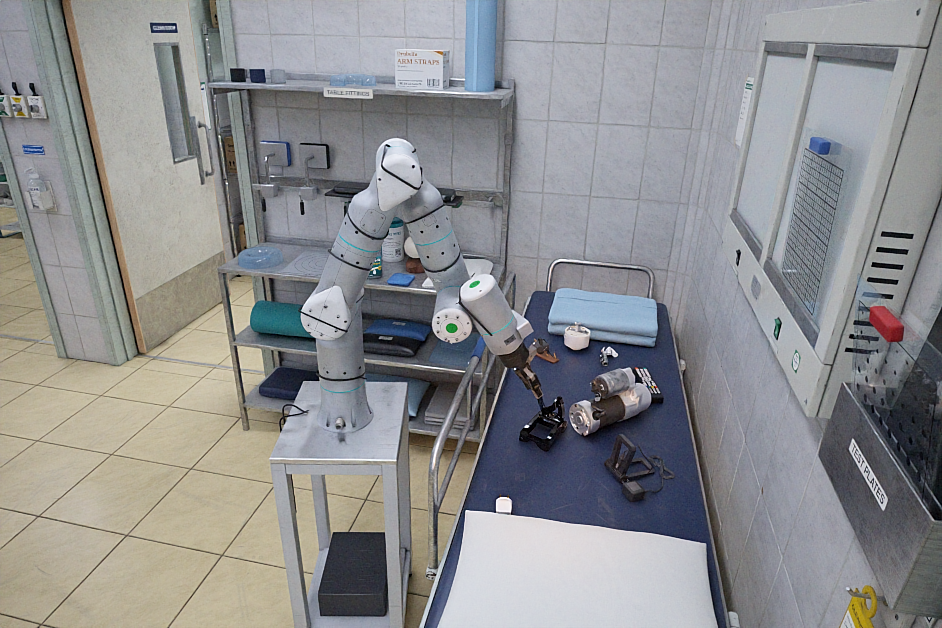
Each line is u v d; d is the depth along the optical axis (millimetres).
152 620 2047
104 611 2070
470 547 1240
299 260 2777
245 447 2915
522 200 2681
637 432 1741
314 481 2046
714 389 1970
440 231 1488
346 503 2590
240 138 2820
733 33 2211
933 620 691
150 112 3513
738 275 1469
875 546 706
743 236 1465
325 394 1665
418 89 2360
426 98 2586
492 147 2614
